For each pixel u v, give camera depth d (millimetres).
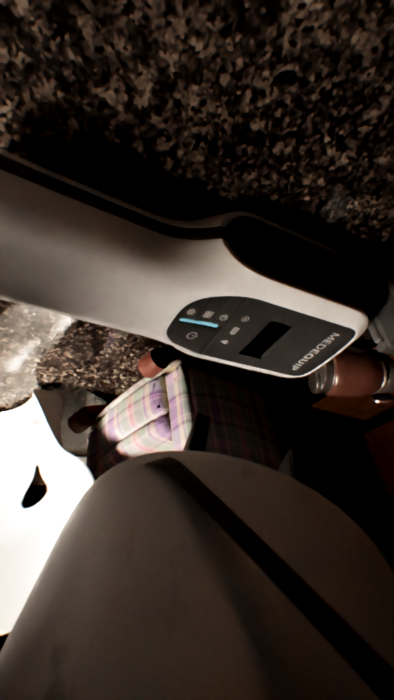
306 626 63
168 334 196
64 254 153
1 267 153
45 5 149
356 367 311
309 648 60
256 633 59
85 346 294
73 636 60
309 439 2057
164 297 175
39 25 152
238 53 166
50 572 73
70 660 57
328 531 79
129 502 77
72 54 159
